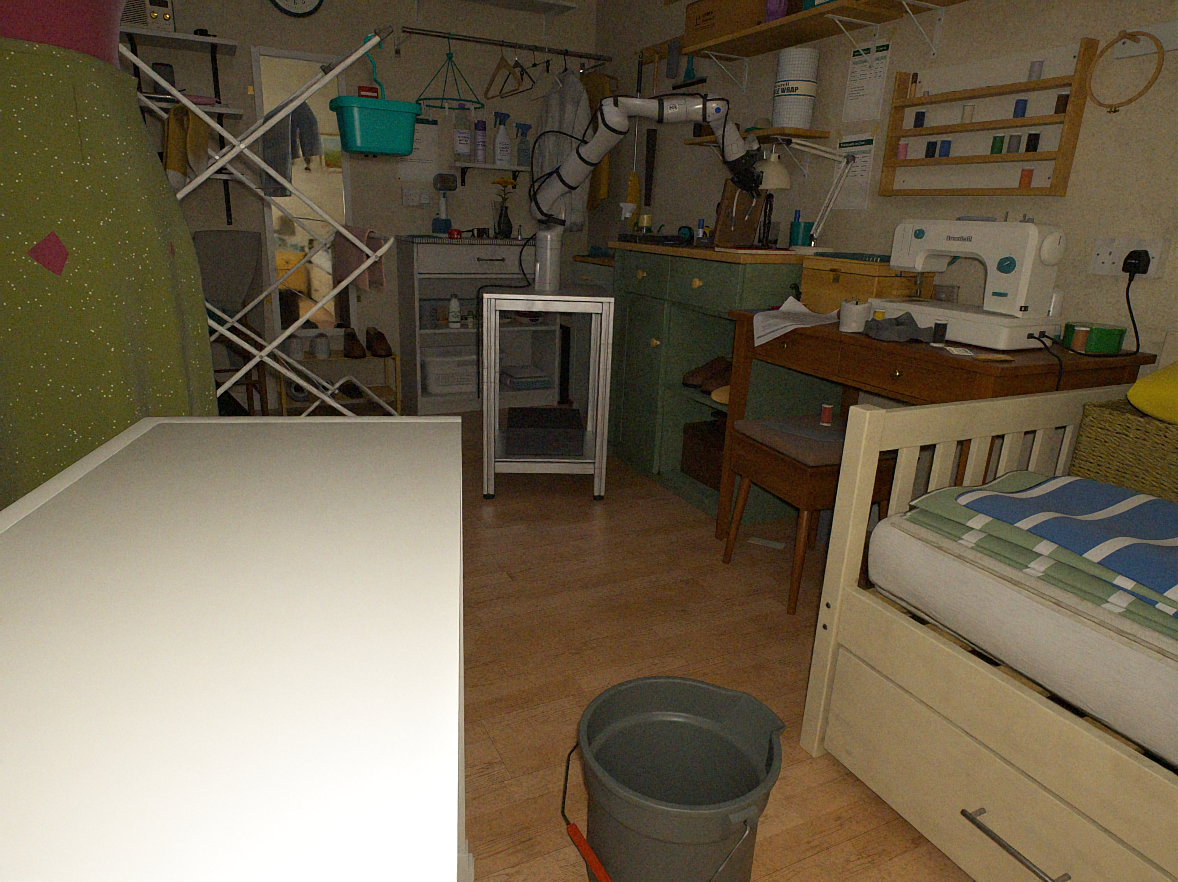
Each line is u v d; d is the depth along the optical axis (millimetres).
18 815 291
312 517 578
